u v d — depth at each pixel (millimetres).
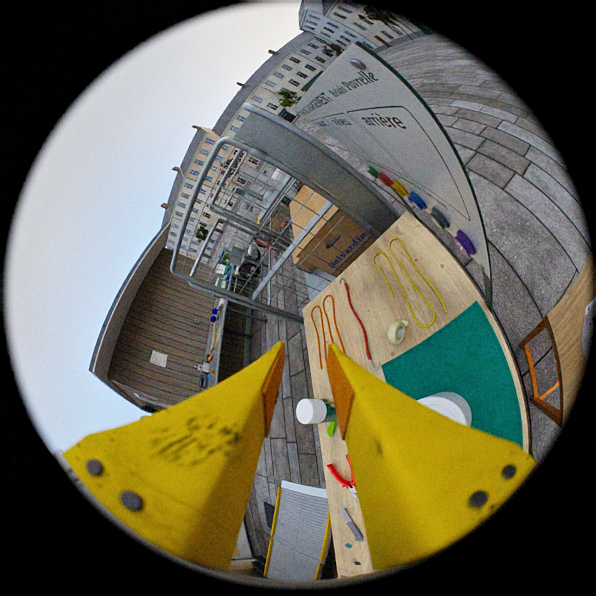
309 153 478
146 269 2773
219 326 2731
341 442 441
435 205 206
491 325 244
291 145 453
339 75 65
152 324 2506
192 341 2849
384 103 74
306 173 529
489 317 253
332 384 95
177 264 3506
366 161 364
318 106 174
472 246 165
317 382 630
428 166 120
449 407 200
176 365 2422
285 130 413
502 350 203
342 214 701
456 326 320
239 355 3269
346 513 261
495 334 229
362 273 636
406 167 179
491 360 219
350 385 64
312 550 423
